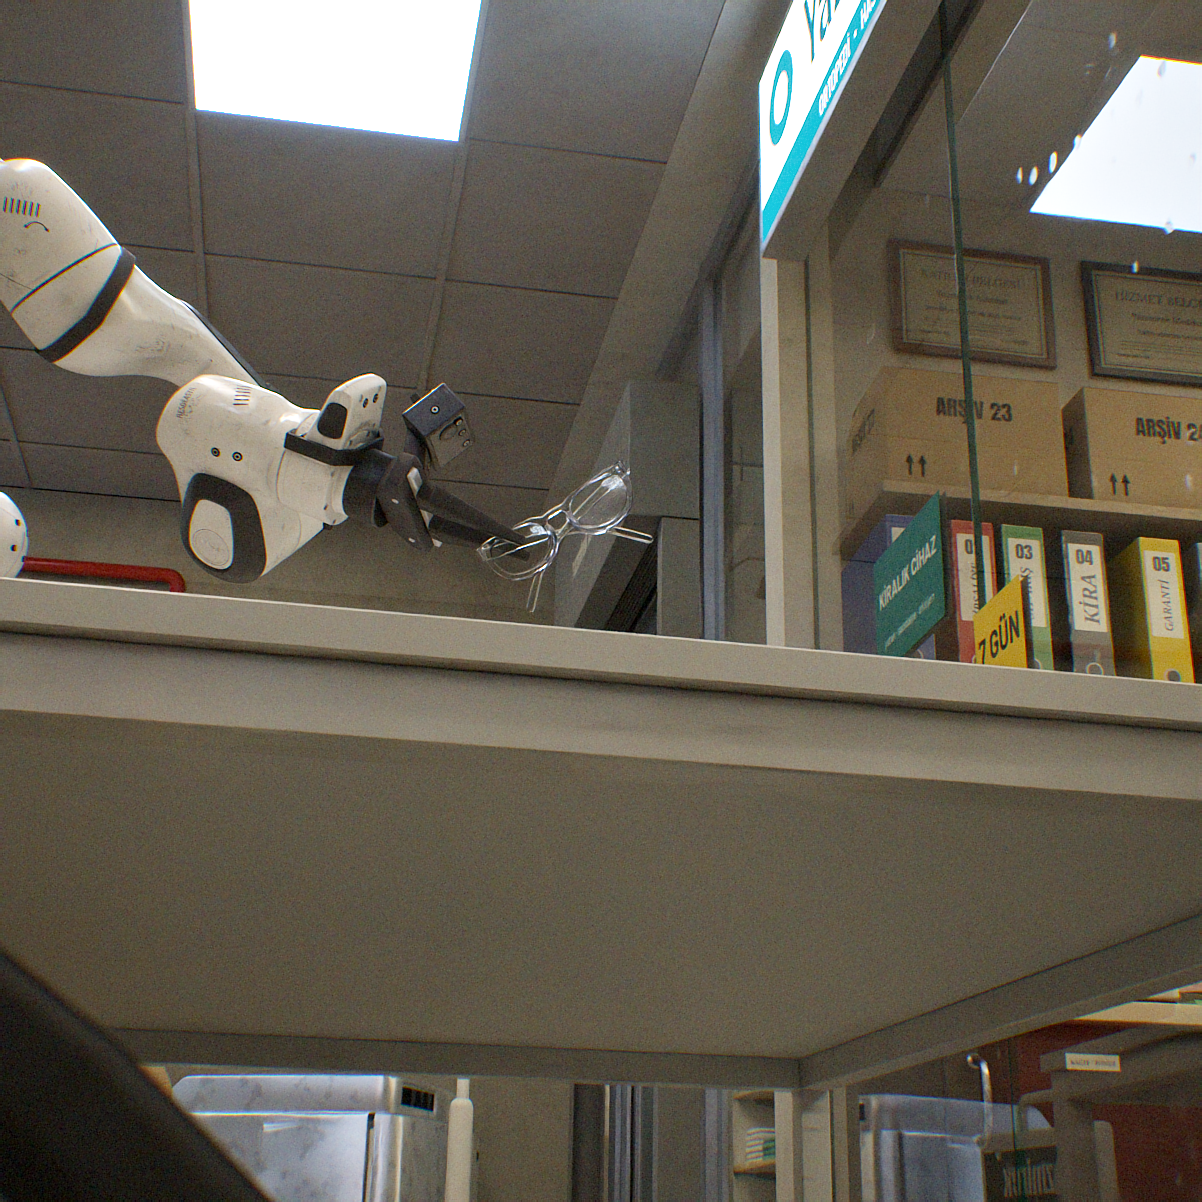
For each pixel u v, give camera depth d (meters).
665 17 3.489
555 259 4.327
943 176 3.499
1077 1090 2.428
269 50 3.583
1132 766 0.904
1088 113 3.303
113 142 3.911
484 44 3.566
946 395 3.051
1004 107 3.291
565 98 3.735
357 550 5.775
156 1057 2.143
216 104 3.753
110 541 5.635
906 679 0.884
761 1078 2.287
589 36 3.547
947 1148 2.382
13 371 4.921
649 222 4.160
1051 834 1.138
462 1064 2.215
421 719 0.835
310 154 3.939
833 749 0.873
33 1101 0.200
